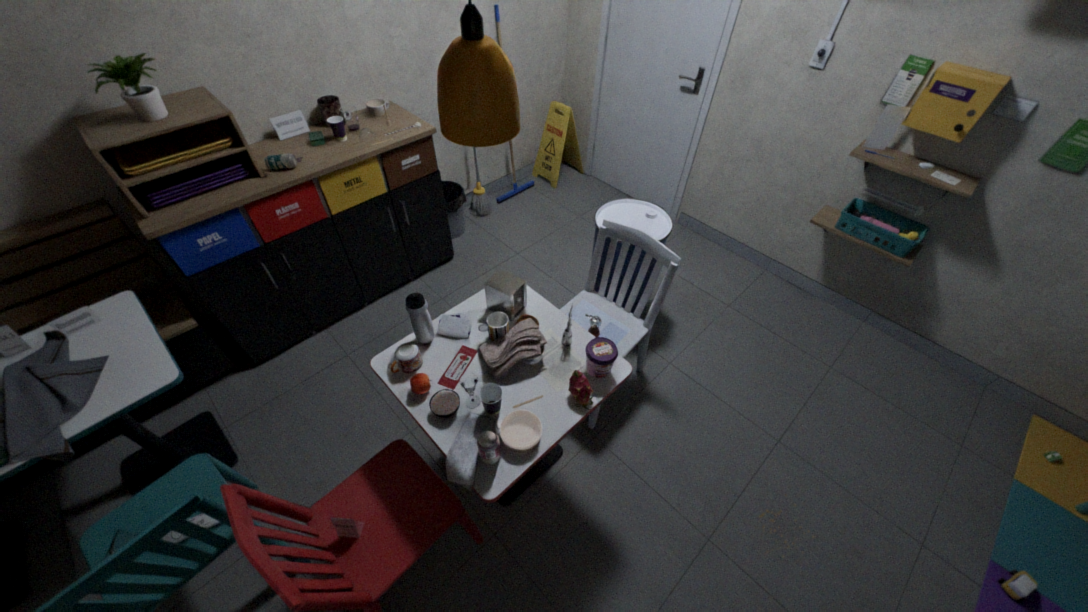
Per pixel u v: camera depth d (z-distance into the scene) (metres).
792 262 2.896
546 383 1.534
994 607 1.731
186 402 2.279
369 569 1.411
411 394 1.494
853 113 2.242
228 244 1.965
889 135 2.133
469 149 3.216
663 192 3.366
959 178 2.015
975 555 1.864
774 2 2.243
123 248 2.015
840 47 2.144
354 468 2.064
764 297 2.877
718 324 2.711
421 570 1.787
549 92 3.464
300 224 2.148
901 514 1.971
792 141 2.518
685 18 2.598
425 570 1.787
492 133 0.857
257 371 2.416
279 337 2.416
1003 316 2.223
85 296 2.014
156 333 1.649
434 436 1.393
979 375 2.432
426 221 2.697
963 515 1.974
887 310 2.616
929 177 2.016
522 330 1.571
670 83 2.874
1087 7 1.580
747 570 1.810
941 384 2.445
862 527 1.931
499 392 1.423
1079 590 1.776
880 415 2.307
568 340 1.622
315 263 2.320
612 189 3.705
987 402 2.373
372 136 2.280
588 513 1.948
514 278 1.678
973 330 2.350
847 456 2.151
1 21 1.493
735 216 3.025
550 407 1.470
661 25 2.722
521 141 3.545
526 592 1.743
